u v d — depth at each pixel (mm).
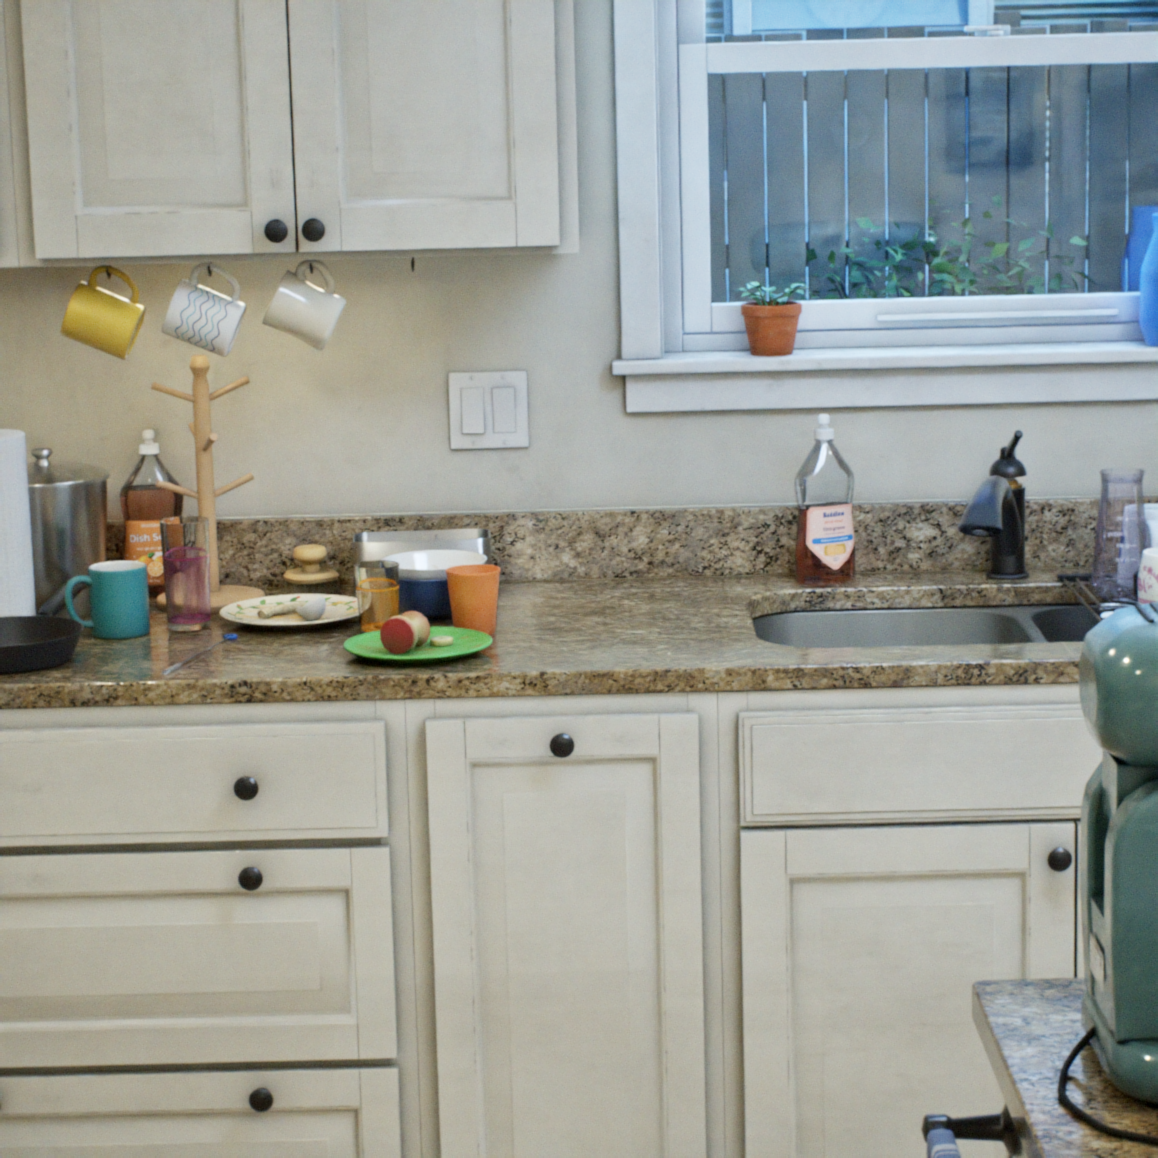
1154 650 2176
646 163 4267
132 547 4307
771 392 4331
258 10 3919
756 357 4312
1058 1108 2214
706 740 3784
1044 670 3762
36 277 4313
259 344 4331
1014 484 4290
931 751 3769
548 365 4337
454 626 4006
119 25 3924
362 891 3800
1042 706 3763
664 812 3781
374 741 3763
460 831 3785
